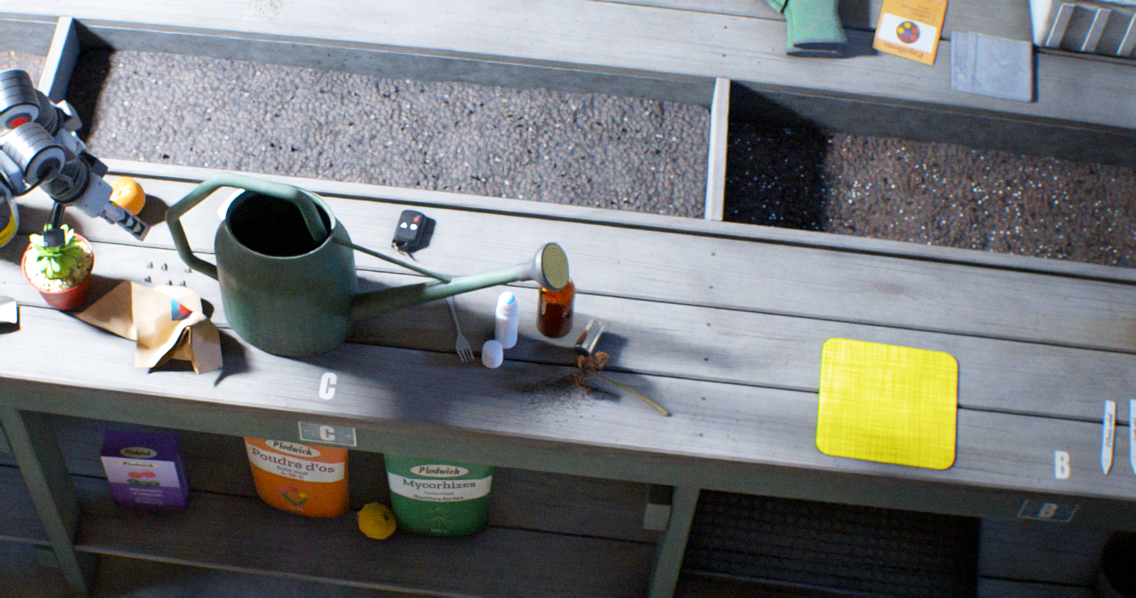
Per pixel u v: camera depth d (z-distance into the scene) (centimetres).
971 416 277.0
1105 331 283.2
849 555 339.9
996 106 305.0
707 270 292.5
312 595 365.2
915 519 342.6
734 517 345.0
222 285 282.5
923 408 277.9
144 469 338.8
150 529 349.8
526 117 317.5
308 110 320.5
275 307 277.0
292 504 346.0
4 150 255.0
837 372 281.8
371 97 321.4
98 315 290.2
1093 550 337.2
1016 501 276.2
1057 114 303.6
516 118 317.5
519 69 317.1
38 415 317.4
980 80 308.8
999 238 304.9
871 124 313.6
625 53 315.1
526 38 317.7
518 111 318.6
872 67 311.6
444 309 291.1
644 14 319.3
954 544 339.5
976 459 273.2
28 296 295.9
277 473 337.9
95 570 368.1
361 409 282.9
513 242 296.8
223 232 275.8
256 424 291.6
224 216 297.5
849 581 337.0
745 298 289.6
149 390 286.2
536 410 281.4
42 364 289.4
